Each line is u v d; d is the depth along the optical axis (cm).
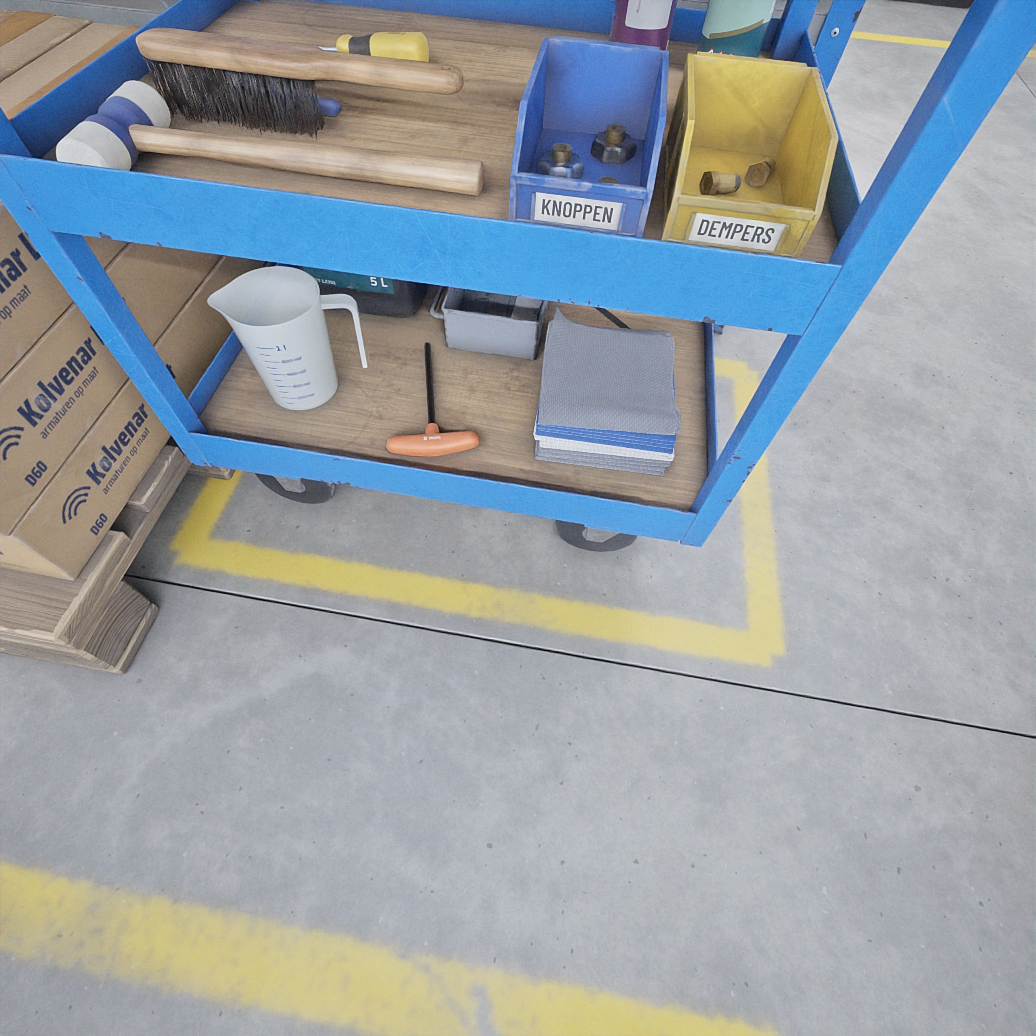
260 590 83.0
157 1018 57.4
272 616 80.9
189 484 92.7
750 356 114.4
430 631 80.6
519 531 90.1
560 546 88.9
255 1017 57.7
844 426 105.0
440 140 52.2
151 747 71.0
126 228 45.9
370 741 72.4
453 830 67.3
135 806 67.5
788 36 63.5
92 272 52.2
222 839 66.0
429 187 46.6
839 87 187.5
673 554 88.9
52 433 61.1
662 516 66.9
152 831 66.2
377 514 90.9
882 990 60.7
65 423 62.5
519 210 43.7
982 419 107.2
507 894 64.1
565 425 66.4
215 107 51.9
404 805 68.6
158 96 48.6
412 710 74.6
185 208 43.4
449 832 67.2
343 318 86.2
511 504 70.3
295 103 50.1
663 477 72.0
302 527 89.1
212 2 65.1
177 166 48.1
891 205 34.9
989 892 65.9
